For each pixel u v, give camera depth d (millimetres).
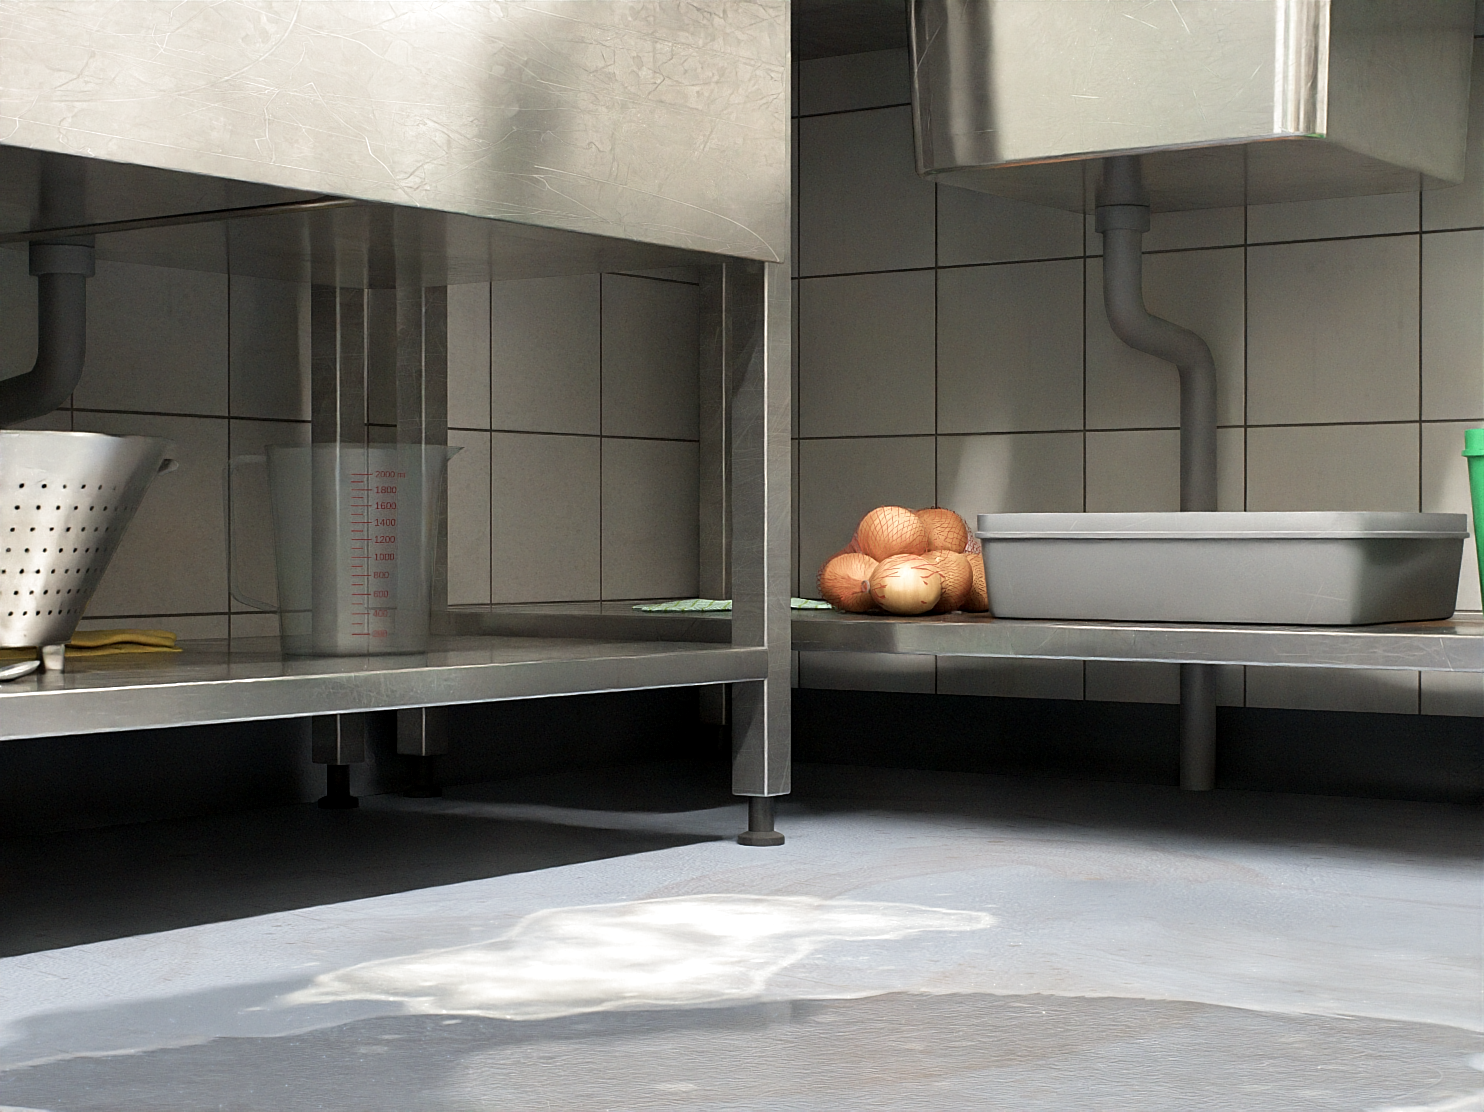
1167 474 2844
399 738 2700
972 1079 1294
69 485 1749
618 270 2386
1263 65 2171
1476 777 2636
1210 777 2760
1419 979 1586
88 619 2430
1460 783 2646
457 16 1886
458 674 1927
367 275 2431
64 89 1591
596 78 2019
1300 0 2156
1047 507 2935
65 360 2182
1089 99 2270
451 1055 1353
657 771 2990
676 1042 1389
